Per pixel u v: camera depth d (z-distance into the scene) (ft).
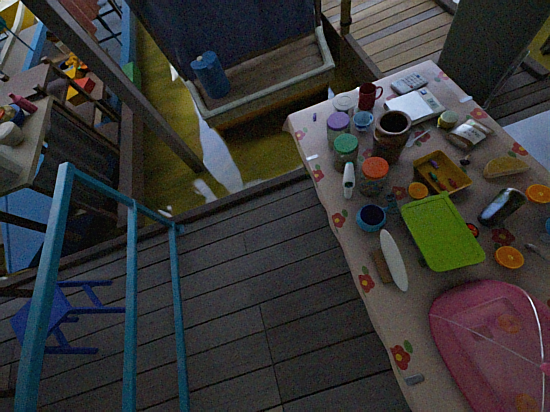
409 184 3.232
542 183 2.893
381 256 2.846
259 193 6.621
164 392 5.102
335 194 3.402
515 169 2.926
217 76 8.106
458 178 3.105
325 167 3.624
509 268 2.601
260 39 8.781
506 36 4.733
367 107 3.851
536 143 3.588
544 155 3.491
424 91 3.690
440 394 2.296
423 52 7.627
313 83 8.349
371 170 2.873
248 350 5.092
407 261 2.837
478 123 3.343
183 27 7.845
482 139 3.283
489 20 4.713
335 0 9.872
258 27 8.418
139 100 6.525
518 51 4.812
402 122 3.006
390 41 8.162
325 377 4.618
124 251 6.833
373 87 3.748
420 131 3.541
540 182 2.903
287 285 5.488
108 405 5.232
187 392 4.700
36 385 2.609
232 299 5.615
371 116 3.598
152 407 5.038
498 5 4.472
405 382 2.377
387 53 7.959
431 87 3.835
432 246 2.583
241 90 8.738
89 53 5.349
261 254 5.937
